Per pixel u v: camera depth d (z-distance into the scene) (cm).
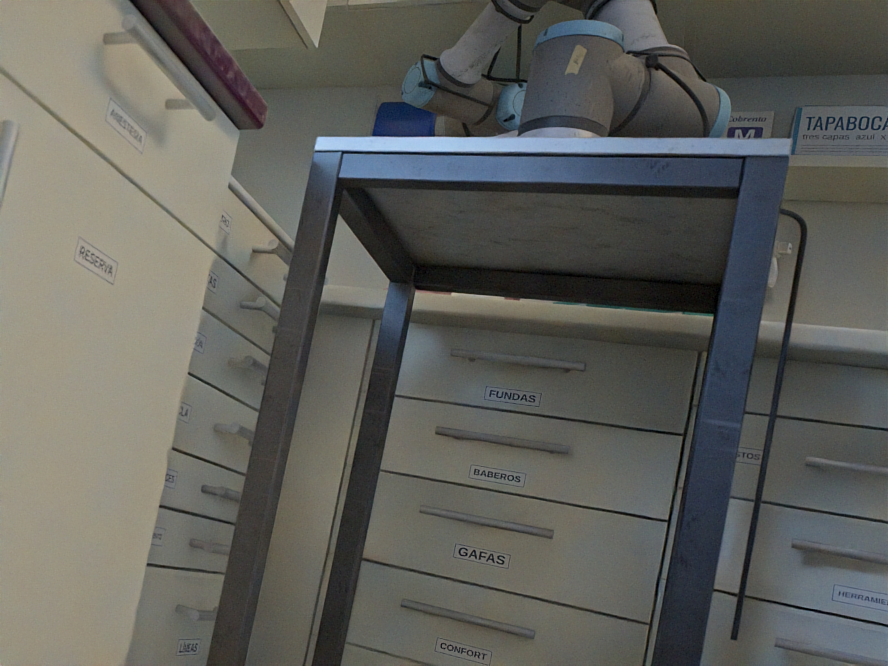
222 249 115.0
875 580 120.1
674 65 114.3
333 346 159.0
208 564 125.8
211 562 126.5
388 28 182.4
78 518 89.1
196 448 117.3
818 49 159.6
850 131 152.5
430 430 149.2
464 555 143.8
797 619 123.3
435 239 125.7
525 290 129.8
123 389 92.4
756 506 95.8
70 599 90.1
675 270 117.5
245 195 117.1
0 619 80.9
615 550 134.4
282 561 157.2
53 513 85.3
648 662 130.4
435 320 149.6
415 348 152.4
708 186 87.2
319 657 134.9
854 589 121.0
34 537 83.4
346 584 134.8
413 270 137.4
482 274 132.9
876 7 146.4
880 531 120.7
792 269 164.1
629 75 110.4
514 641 138.7
